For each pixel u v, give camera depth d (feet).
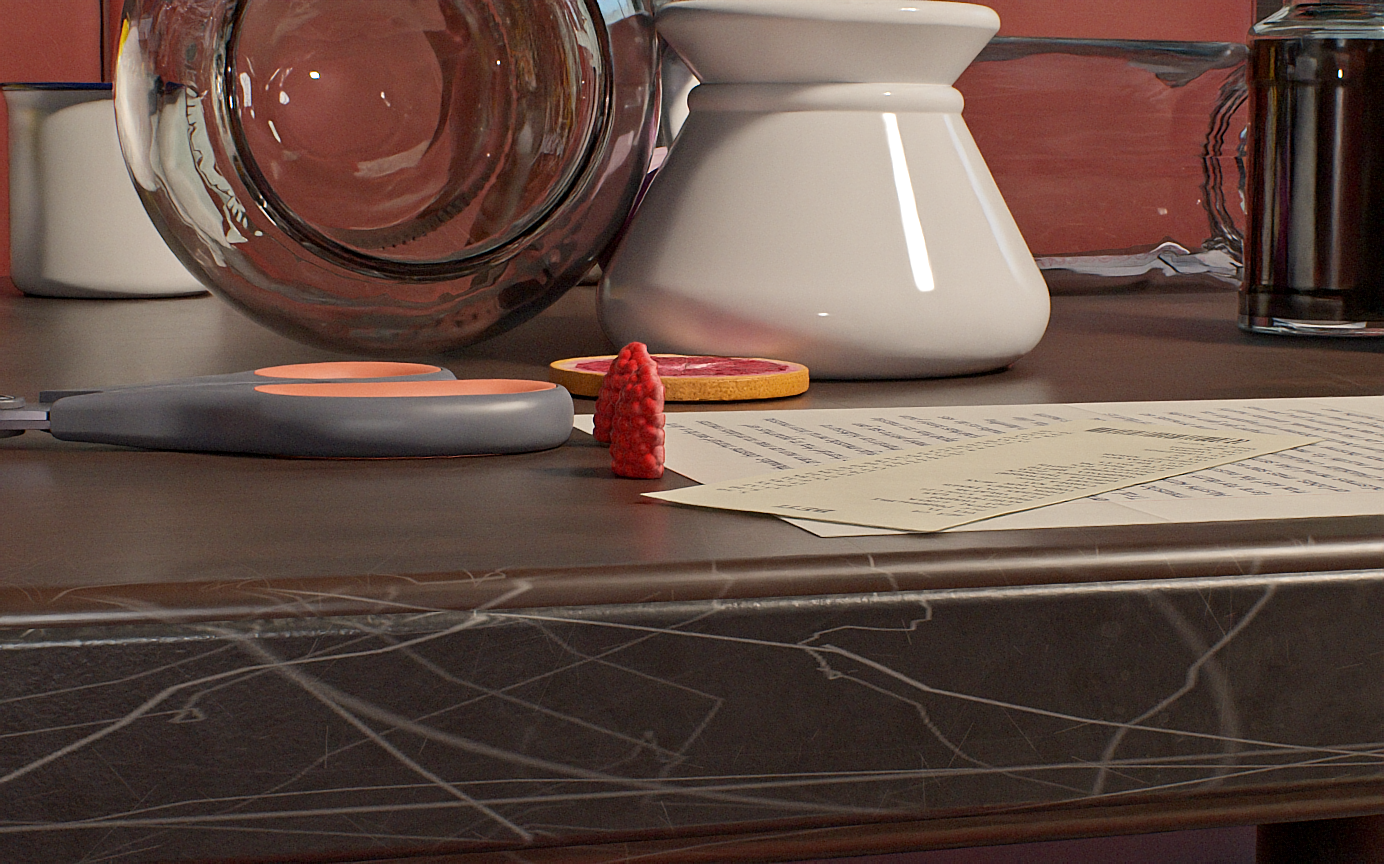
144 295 3.139
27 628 1.161
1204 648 1.335
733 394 2.000
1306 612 1.351
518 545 1.305
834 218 2.179
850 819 1.287
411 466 1.607
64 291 3.123
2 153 4.620
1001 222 2.270
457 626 1.216
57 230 3.110
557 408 1.688
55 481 1.519
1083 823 1.332
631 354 1.712
